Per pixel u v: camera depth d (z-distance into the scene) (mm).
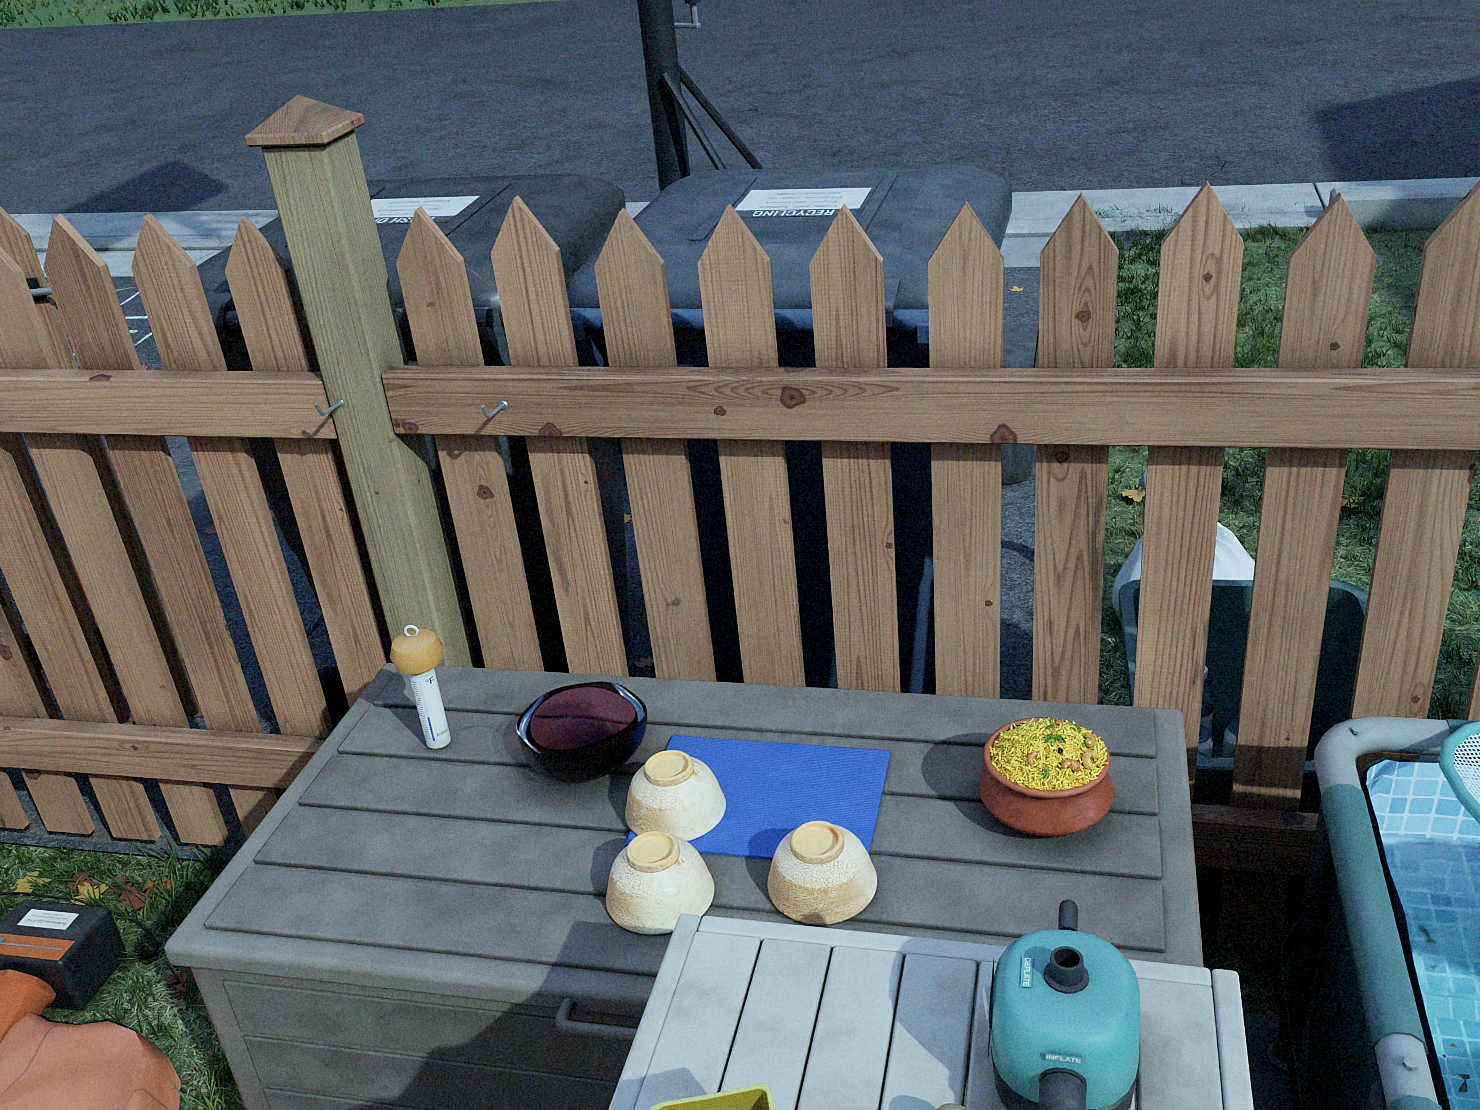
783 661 2004
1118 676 2802
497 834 1681
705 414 1784
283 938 1571
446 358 1871
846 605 1931
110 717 2386
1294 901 2190
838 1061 1113
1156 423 1656
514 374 1823
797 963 1207
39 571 2239
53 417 2024
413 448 1967
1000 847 1585
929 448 2022
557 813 1705
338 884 1629
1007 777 1564
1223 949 2159
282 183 1750
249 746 2287
